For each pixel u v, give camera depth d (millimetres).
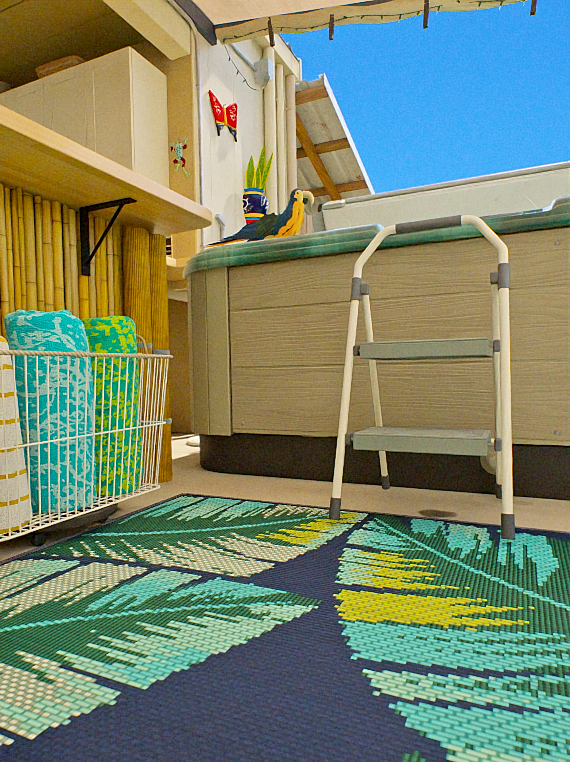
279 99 4087
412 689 595
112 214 1611
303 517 1296
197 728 537
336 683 609
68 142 1171
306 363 1714
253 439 1837
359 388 1639
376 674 625
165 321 1764
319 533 1167
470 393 1497
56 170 1256
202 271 1873
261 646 694
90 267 1587
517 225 1400
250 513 1342
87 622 770
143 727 540
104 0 2606
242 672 635
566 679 608
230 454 1880
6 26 3035
